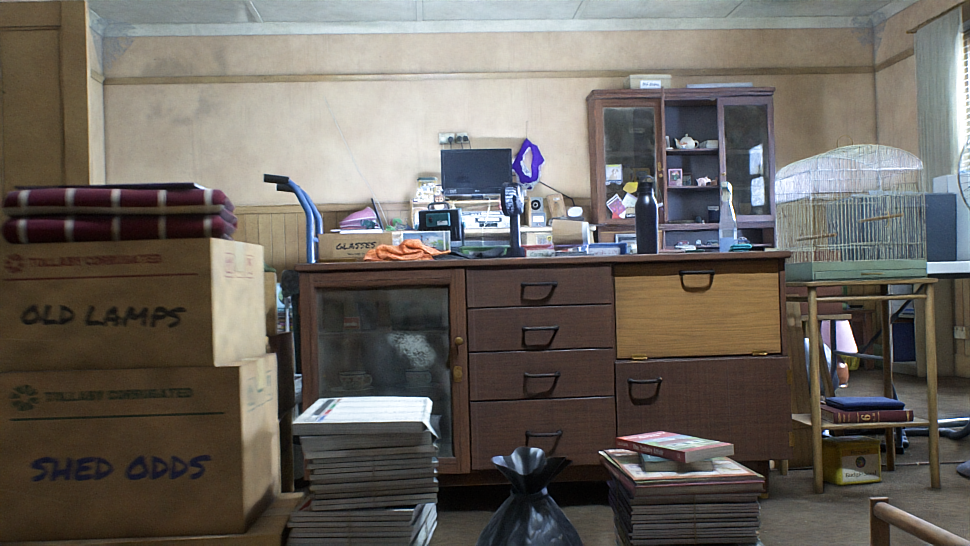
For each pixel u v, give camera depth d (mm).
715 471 1477
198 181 6801
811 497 2828
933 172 6058
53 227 1410
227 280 1462
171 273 1398
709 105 7013
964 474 3042
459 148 6923
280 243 6820
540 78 6968
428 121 6911
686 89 6721
